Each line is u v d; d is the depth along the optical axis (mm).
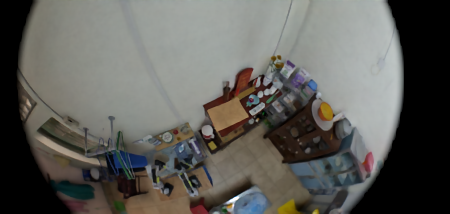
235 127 924
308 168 1030
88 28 228
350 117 637
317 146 939
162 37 455
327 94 1010
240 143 2112
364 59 387
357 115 522
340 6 462
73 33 186
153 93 652
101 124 544
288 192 1148
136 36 373
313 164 939
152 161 1200
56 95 206
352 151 347
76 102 333
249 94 1158
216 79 899
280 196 1135
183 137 1079
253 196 970
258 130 2283
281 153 1689
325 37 832
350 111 644
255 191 1095
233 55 799
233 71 947
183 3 393
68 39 179
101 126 554
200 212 949
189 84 774
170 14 401
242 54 846
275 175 1518
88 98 384
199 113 1186
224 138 1483
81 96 345
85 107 393
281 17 761
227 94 1018
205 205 1102
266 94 1112
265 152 1917
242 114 1005
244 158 1880
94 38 269
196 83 805
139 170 782
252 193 1043
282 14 740
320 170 775
